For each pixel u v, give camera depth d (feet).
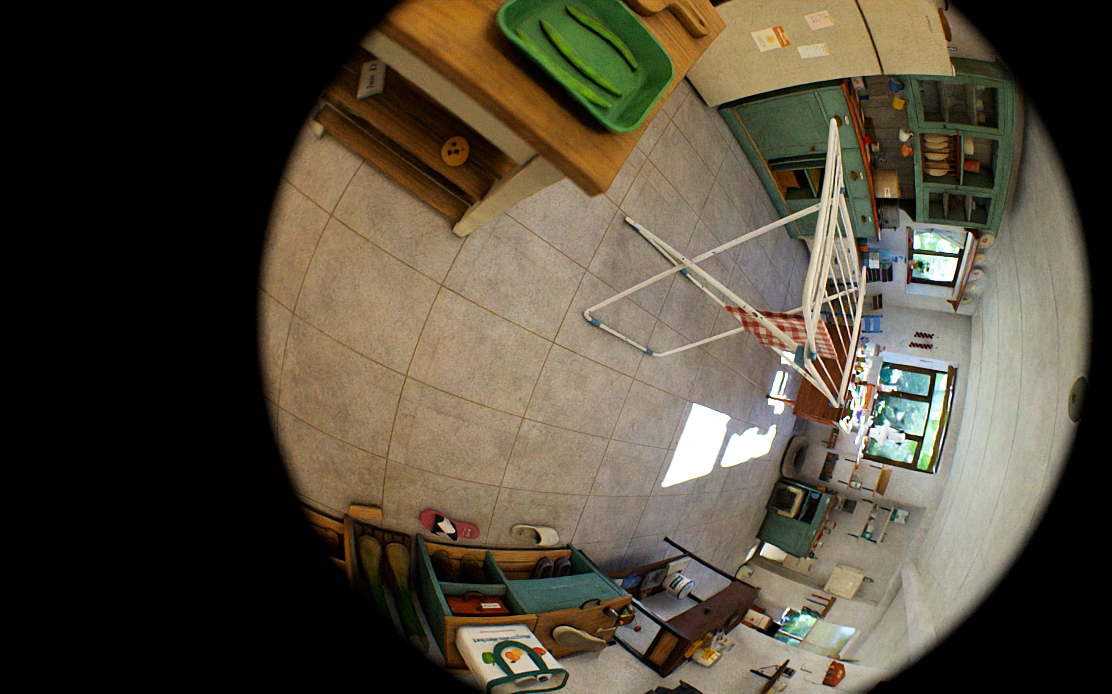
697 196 5.777
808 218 8.324
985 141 3.852
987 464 4.808
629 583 4.279
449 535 2.539
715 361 6.893
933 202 6.664
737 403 7.972
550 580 3.044
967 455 6.854
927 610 3.463
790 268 9.705
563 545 4.201
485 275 3.137
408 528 2.274
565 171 0.959
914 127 4.465
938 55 2.150
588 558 4.293
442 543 2.622
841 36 2.904
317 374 1.584
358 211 1.842
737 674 2.668
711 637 3.003
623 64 0.955
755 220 7.600
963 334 10.193
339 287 1.796
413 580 2.085
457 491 2.915
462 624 1.419
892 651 3.415
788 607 9.857
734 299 2.684
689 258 5.809
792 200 7.917
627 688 2.028
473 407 3.136
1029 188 3.248
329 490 1.464
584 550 4.552
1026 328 4.062
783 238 9.062
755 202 7.526
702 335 6.401
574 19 0.743
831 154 1.619
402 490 2.321
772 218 8.355
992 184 4.256
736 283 7.185
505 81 0.661
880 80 4.472
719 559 9.109
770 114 5.579
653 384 5.471
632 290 3.704
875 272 11.159
